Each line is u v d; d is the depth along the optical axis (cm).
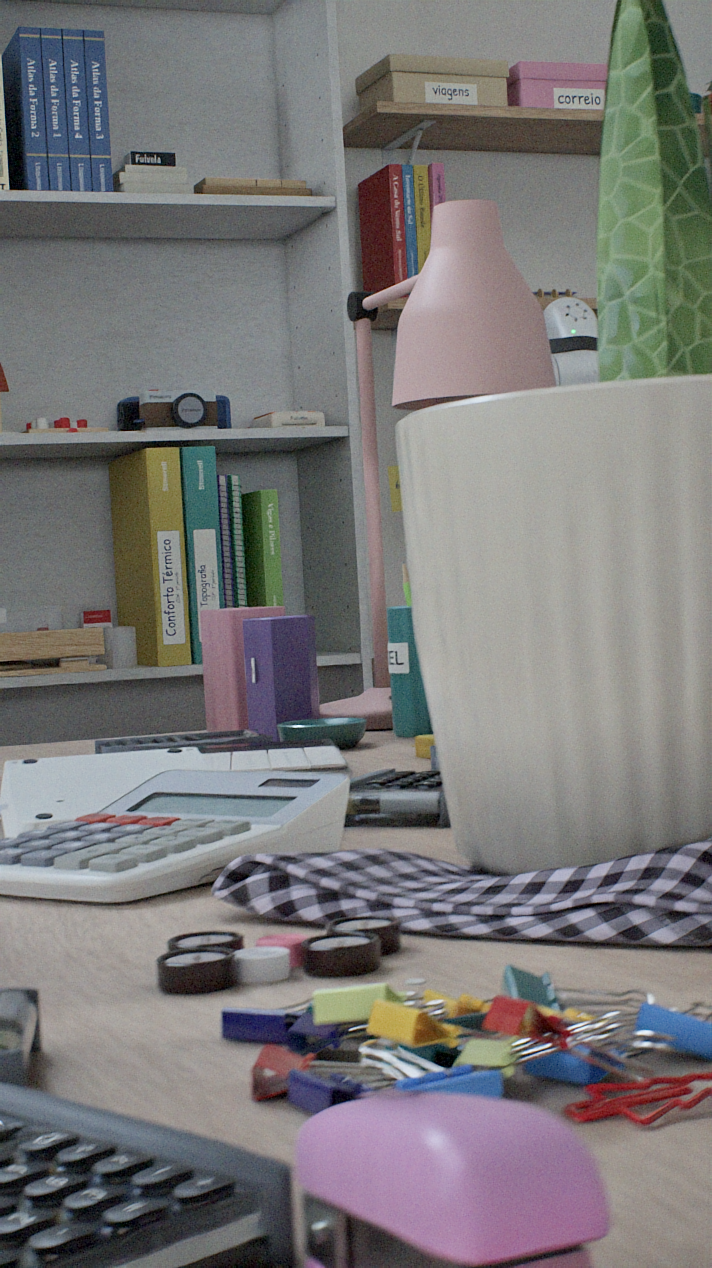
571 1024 42.9
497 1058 41.2
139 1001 52.6
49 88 265.6
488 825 67.3
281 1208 31.3
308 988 53.1
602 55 322.4
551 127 300.6
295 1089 40.7
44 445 265.0
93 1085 43.8
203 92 295.9
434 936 59.8
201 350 296.2
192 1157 32.9
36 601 287.5
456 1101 27.2
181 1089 43.1
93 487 290.4
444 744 69.9
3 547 285.7
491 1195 24.4
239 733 131.1
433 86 292.2
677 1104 38.9
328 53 276.0
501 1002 40.6
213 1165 32.5
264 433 273.3
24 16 286.1
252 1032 47.0
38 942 62.6
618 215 69.7
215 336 297.0
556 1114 39.4
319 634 296.4
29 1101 36.9
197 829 74.6
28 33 264.5
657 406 61.1
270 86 299.7
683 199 69.3
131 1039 48.2
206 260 296.3
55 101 265.9
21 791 91.1
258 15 298.9
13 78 270.1
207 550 270.4
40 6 286.9
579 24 320.8
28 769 95.8
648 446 61.2
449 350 124.1
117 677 266.1
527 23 317.5
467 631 65.9
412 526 69.5
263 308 299.7
